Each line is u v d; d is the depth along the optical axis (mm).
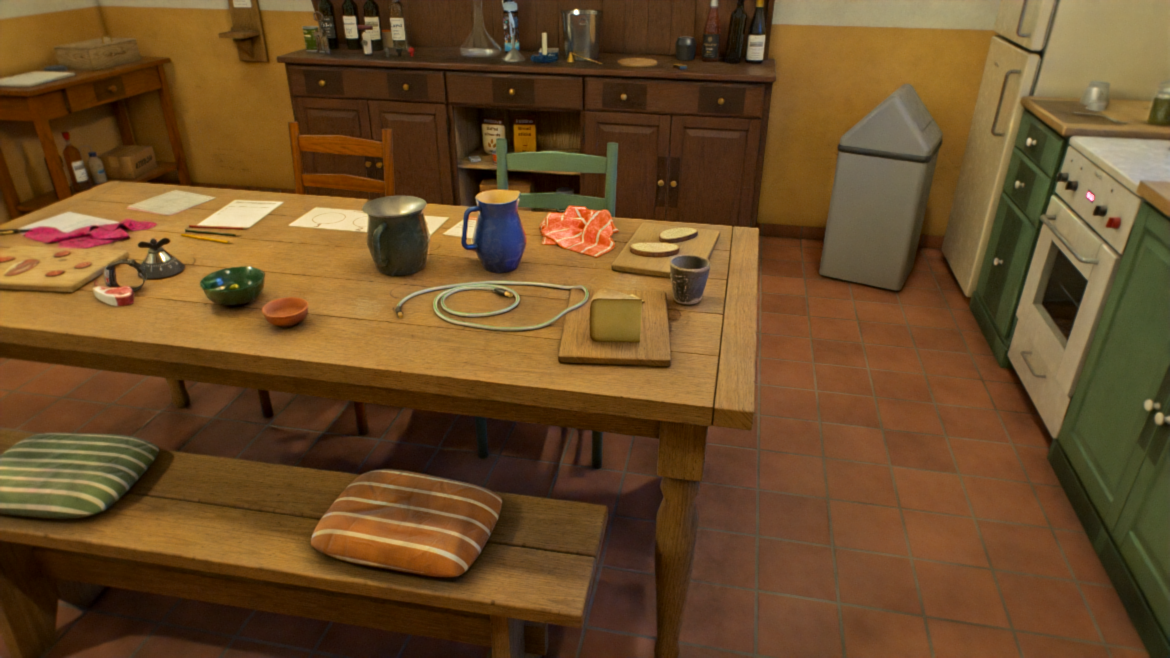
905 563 2047
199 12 4198
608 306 1458
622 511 2222
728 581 1990
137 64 4090
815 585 1979
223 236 2027
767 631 1851
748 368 1442
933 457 2447
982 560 2057
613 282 1778
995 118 3059
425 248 1801
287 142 4452
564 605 1343
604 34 3794
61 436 1672
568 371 1431
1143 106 2785
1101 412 2113
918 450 2479
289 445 2494
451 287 1748
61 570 1750
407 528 1425
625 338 1489
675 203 3662
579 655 1790
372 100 3739
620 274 1817
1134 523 1902
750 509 2231
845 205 3456
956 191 3676
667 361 1438
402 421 2614
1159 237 1923
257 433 2551
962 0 3449
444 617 1587
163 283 1768
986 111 3341
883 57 3619
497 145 2361
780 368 2925
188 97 4447
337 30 4056
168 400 2723
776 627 1862
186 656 1785
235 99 4393
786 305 3398
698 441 1435
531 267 1852
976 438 2537
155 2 4223
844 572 2018
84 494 1517
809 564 2043
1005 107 3101
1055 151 2599
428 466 2401
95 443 1647
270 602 1667
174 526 1514
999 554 2077
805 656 1789
